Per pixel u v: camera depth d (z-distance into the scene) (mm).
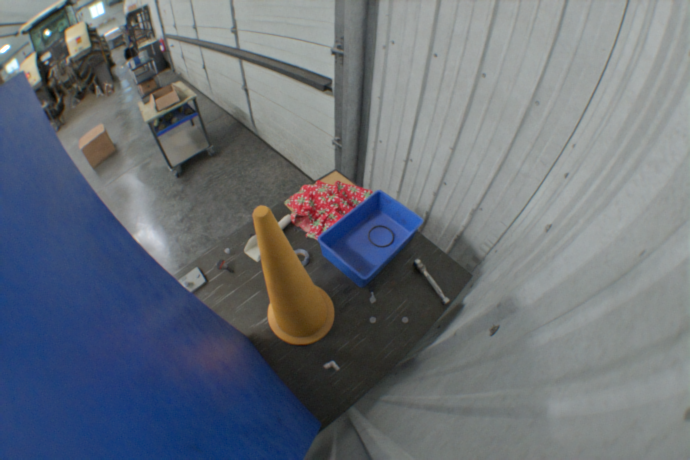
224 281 718
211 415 140
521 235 608
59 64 3432
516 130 817
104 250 149
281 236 366
